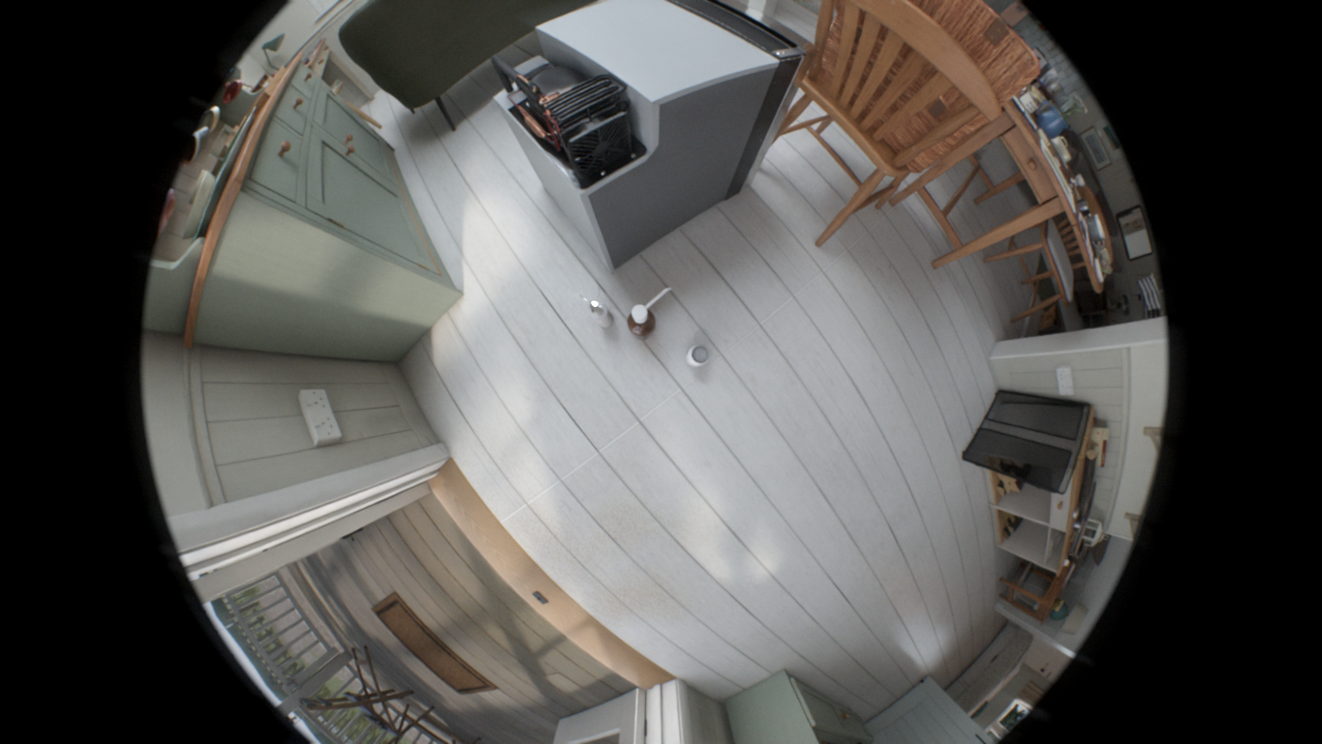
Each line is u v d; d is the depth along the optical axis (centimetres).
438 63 59.0
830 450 91.0
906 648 84.7
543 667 85.5
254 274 22.2
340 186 43.8
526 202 94.6
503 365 91.9
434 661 83.1
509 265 93.5
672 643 86.9
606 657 85.8
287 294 33.4
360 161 57.3
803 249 94.2
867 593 87.7
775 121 60.2
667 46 36.9
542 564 88.6
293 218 25.1
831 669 85.1
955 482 90.1
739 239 94.2
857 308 93.4
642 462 90.7
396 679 80.4
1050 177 22.3
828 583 88.3
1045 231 51.8
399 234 68.8
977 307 94.1
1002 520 81.9
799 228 94.6
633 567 88.8
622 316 92.8
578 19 37.6
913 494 90.0
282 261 27.9
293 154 23.9
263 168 14.9
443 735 75.9
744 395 91.8
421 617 85.7
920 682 81.0
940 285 94.3
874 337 92.9
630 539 89.4
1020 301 94.9
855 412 91.6
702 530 89.6
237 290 19.2
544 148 48.9
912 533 89.1
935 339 93.1
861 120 51.3
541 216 94.4
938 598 86.5
